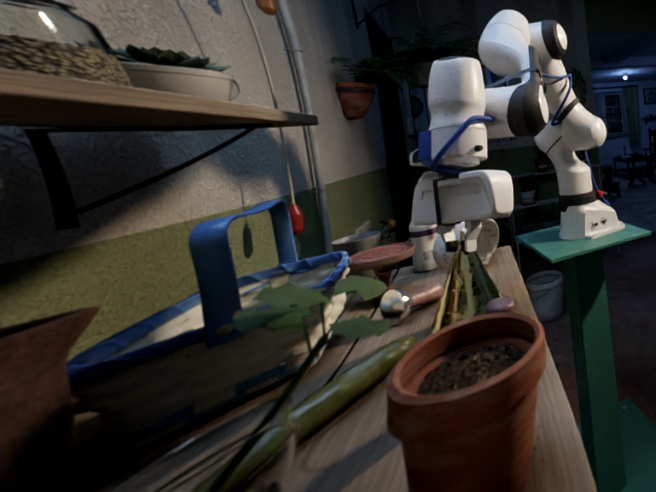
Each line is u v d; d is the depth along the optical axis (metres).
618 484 1.297
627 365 1.905
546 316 2.418
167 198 0.825
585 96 3.876
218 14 1.043
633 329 2.222
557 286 2.443
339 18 1.857
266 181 1.063
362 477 0.405
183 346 0.531
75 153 0.738
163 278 0.816
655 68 8.031
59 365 0.454
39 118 0.601
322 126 1.446
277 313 0.352
